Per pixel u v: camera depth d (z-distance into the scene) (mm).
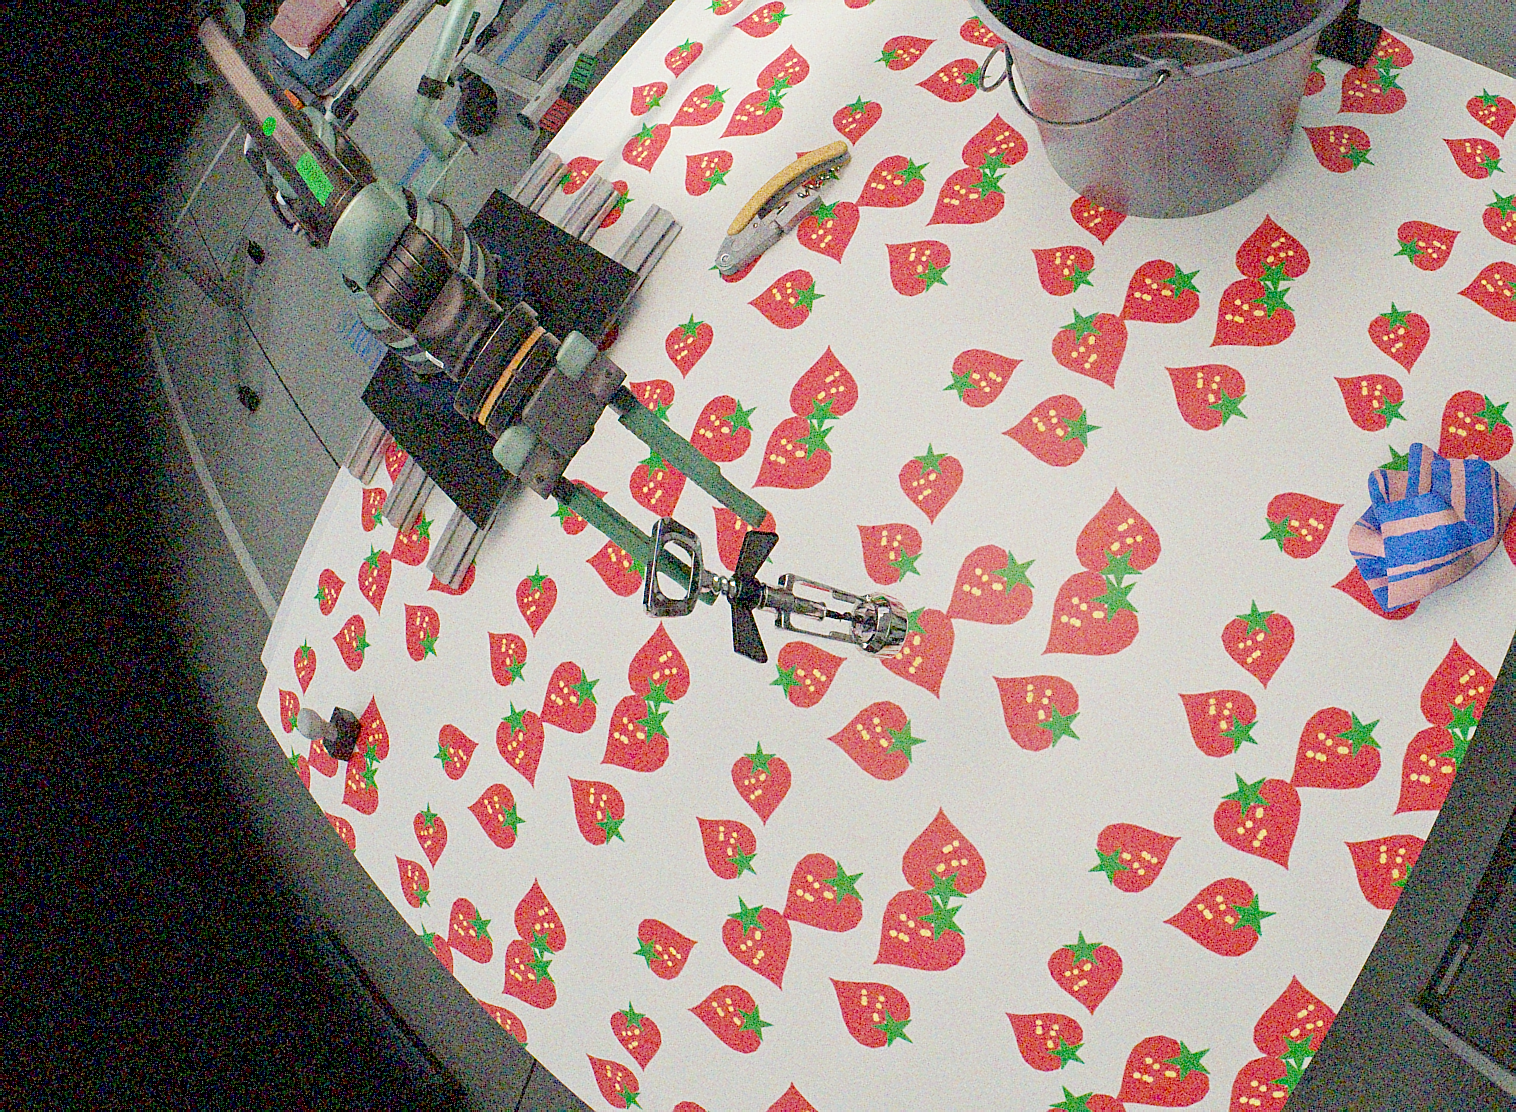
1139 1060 563
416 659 664
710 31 994
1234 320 824
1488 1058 869
